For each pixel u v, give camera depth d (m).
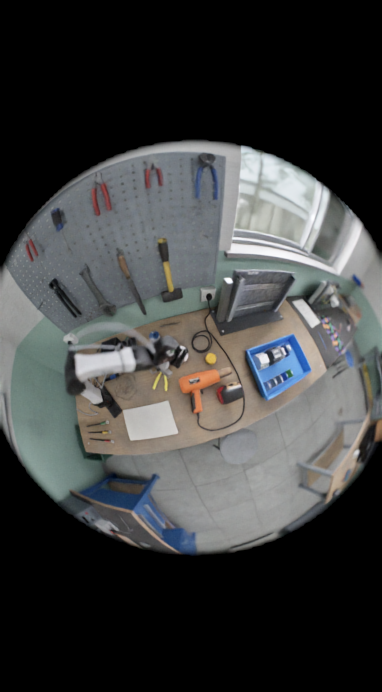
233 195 0.224
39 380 0.537
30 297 0.206
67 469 0.334
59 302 0.362
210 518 0.536
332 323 0.823
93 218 0.166
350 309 1.018
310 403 1.205
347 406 1.018
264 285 0.570
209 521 0.497
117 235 0.278
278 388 0.595
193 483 0.876
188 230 0.354
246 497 0.705
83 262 0.295
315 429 1.016
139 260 0.413
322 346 0.707
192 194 0.210
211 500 0.732
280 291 0.647
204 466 0.986
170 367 0.664
